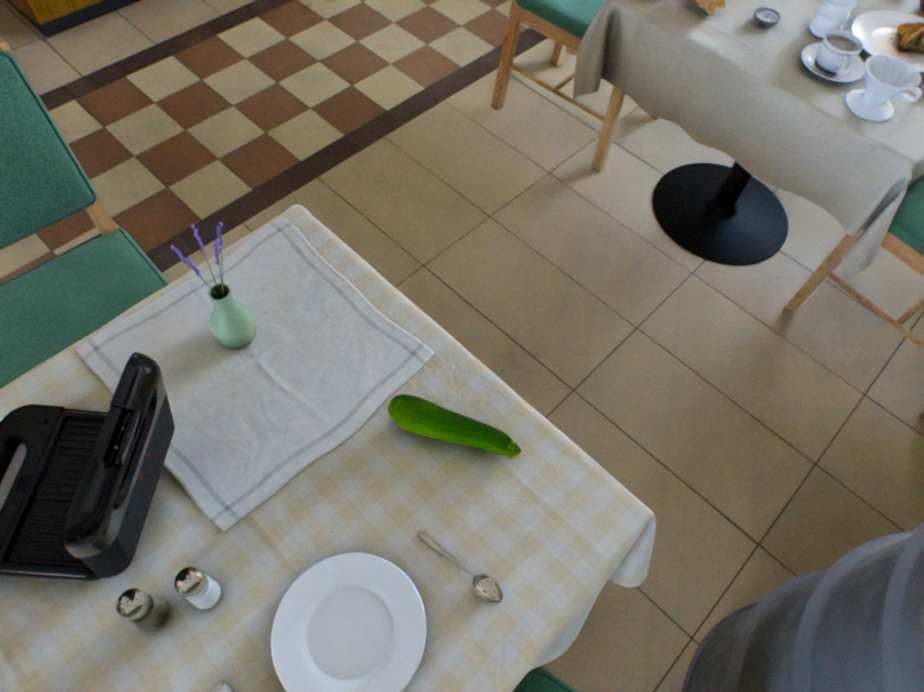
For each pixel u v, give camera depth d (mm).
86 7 2647
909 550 893
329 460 956
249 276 1120
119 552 757
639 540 1007
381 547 895
